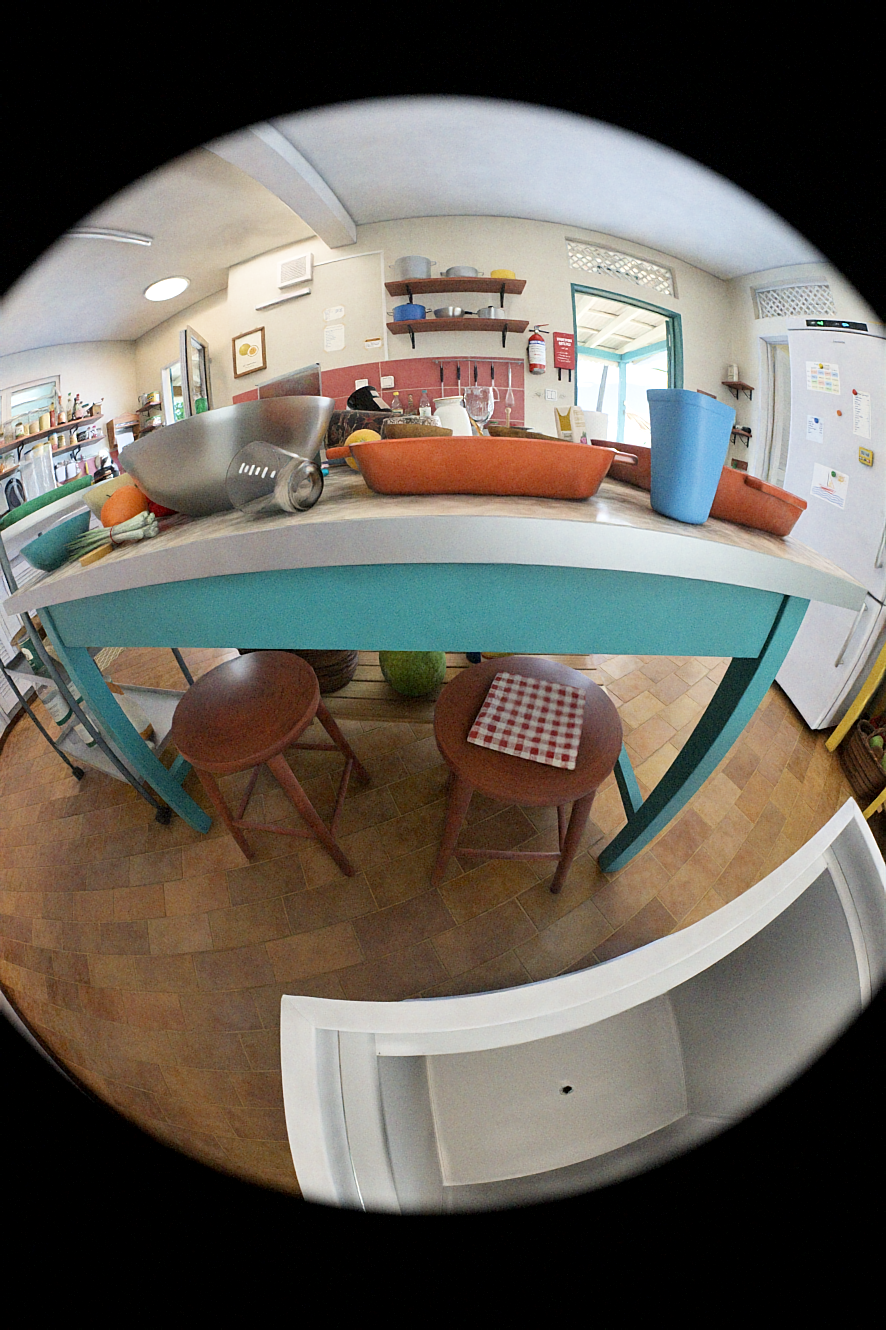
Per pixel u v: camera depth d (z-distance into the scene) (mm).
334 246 1102
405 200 738
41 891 390
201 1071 195
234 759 445
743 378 1223
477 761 441
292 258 1121
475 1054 327
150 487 238
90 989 232
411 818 826
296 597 292
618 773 680
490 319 1366
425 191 645
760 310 649
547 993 135
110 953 365
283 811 834
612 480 382
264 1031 347
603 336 3205
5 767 720
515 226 957
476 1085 263
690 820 713
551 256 1100
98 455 1744
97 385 1377
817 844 146
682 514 196
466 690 555
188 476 235
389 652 808
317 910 617
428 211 882
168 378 1976
